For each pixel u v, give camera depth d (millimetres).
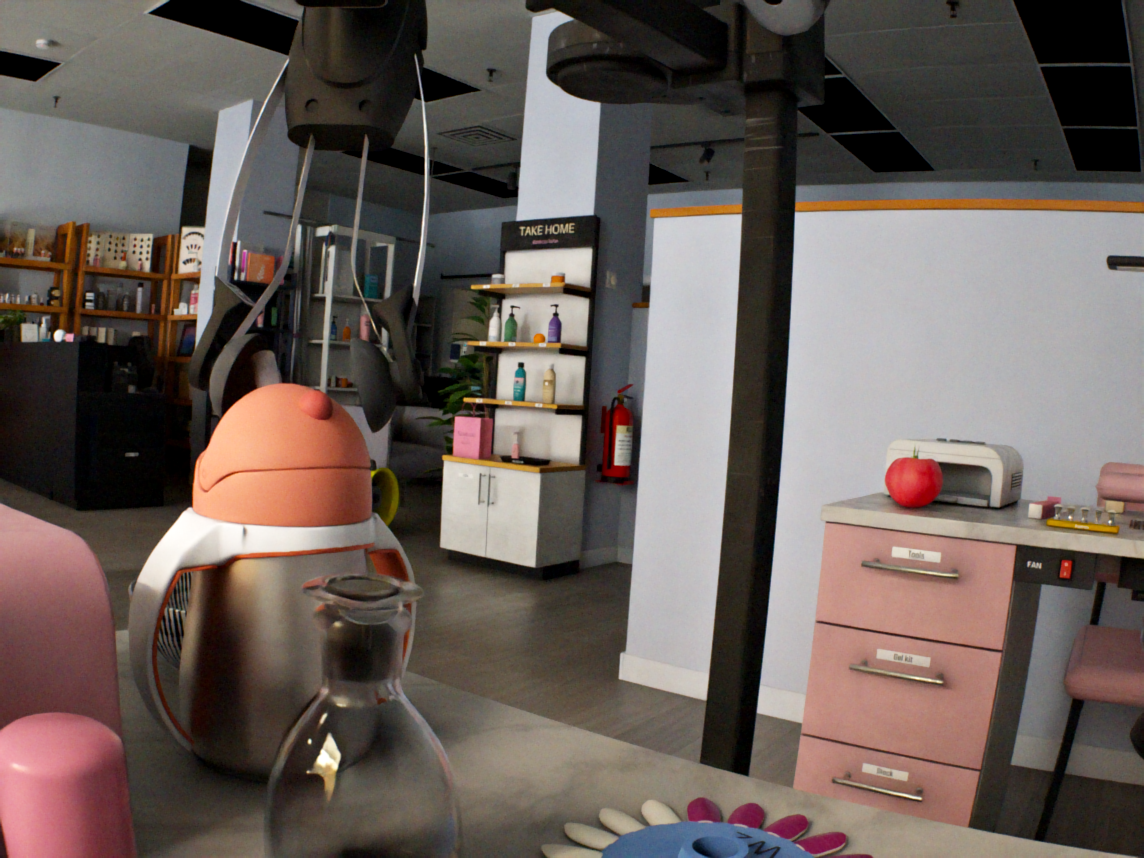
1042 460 2118
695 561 2708
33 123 6283
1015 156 6370
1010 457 1529
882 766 1359
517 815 321
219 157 6524
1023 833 1723
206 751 323
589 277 4468
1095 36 3915
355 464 345
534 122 4702
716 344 2666
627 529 4863
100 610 239
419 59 395
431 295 10864
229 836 277
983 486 1653
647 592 2805
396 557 393
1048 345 2106
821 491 2477
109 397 5153
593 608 3795
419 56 395
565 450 4556
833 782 1370
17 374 5645
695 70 757
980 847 293
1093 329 2034
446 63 5542
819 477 2481
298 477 326
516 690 2677
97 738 172
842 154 7034
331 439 337
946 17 4115
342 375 7277
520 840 301
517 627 3411
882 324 2370
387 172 8797
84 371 4993
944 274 2265
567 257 4545
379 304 364
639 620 2822
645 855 288
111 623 242
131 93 5981
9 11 4168
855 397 2418
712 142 7023
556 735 407
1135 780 1920
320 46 379
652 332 2792
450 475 4539
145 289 7411
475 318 5253
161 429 5406
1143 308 1954
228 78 5777
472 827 308
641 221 4848
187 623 338
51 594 227
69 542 245
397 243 10856
